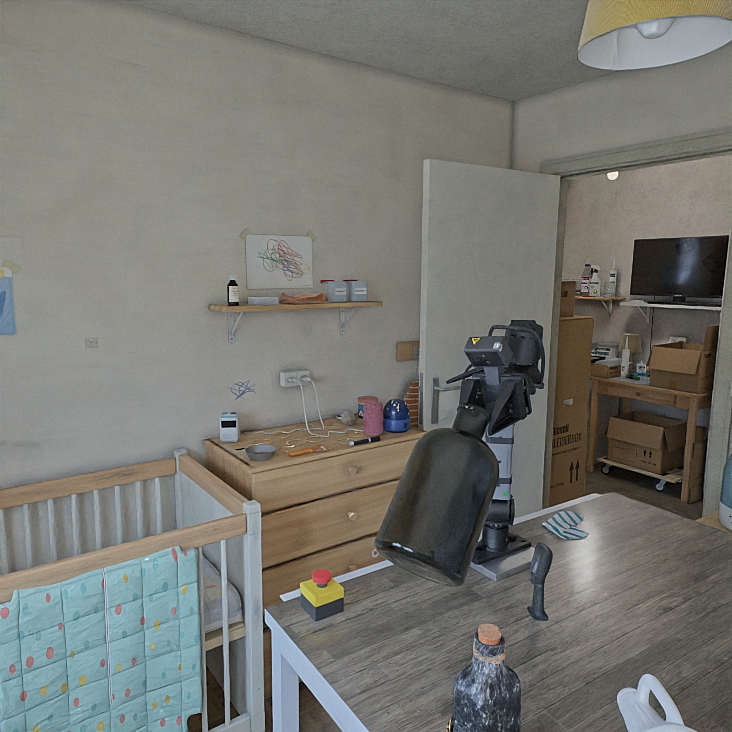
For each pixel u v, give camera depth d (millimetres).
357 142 2529
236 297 2172
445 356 2595
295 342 2480
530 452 3004
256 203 2298
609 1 1008
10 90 1802
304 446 2196
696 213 4305
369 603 1277
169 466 2186
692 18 1125
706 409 4367
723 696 1022
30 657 1398
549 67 2545
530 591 1330
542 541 1572
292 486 2041
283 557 2058
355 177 2546
